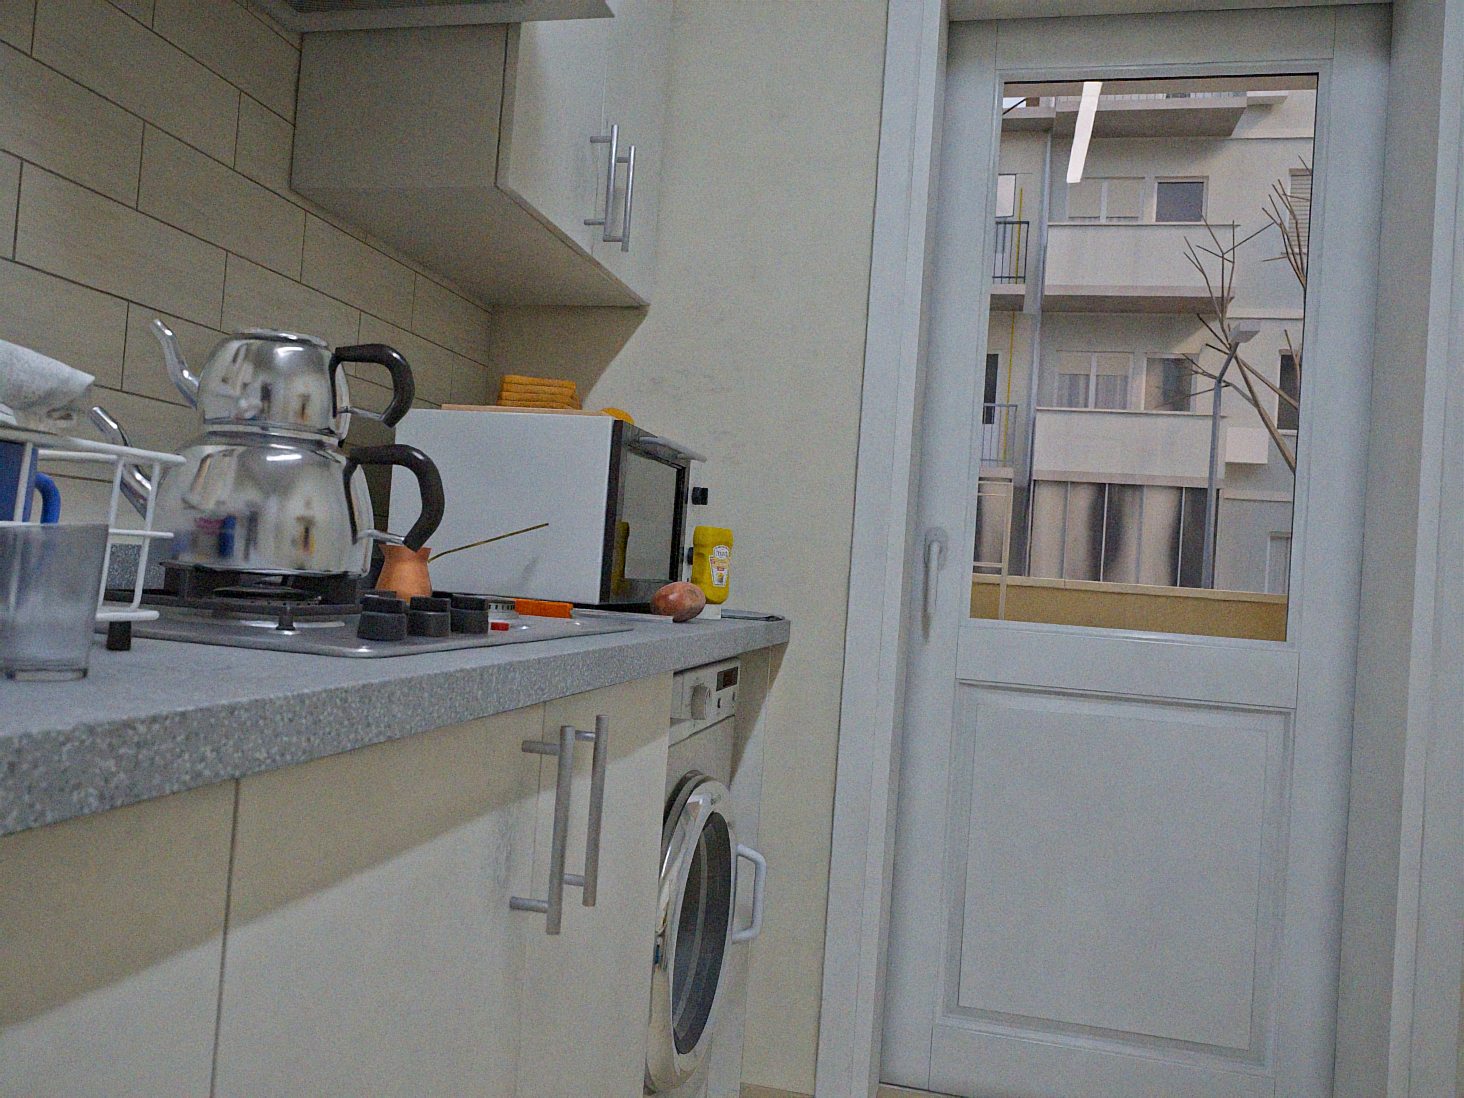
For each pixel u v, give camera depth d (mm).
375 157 1470
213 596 879
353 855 672
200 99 1328
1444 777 1709
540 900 903
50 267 1135
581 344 2073
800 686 1953
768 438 1985
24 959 442
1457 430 1725
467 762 815
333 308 1616
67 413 632
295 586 924
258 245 1446
